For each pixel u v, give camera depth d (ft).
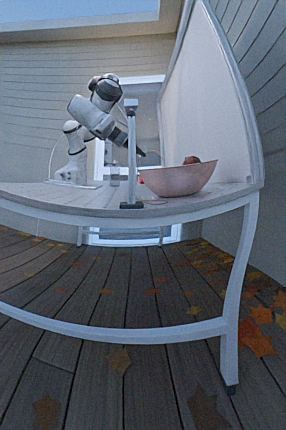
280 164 1.436
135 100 1.810
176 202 1.095
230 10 3.747
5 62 9.716
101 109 2.202
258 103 2.563
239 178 1.251
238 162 1.386
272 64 2.283
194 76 3.112
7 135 6.865
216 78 2.274
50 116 7.269
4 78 8.980
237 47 3.500
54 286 0.883
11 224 4.114
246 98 1.437
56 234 3.870
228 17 3.862
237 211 1.941
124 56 8.700
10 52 10.151
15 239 3.075
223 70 2.063
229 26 3.824
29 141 6.601
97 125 1.866
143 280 1.058
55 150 6.248
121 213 1.022
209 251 1.549
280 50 2.095
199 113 2.776
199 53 2.930
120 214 1.018
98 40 9.662
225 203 0.853
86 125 1.969
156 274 1.222
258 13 2.698
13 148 6.435
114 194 1.918
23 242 3.002
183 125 3.687
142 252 2.678
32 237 3.575
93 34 9.608
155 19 8.631
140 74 7.920
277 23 2.172
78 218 1.050
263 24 2.550
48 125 7.001
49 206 1.121
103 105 2.194
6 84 8.714
